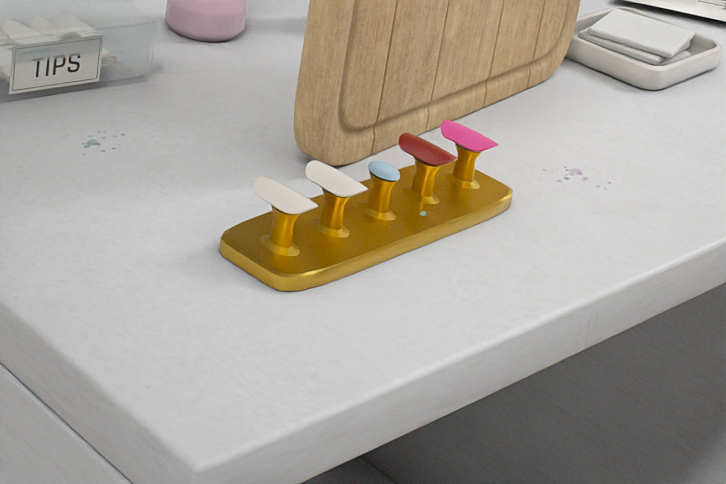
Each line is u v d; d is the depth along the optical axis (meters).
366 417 0.483
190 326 0.501
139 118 0.653
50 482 0.489
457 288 0.558
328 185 0.561
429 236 0.585
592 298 0.569
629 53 0.817
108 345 0.482
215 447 0.440
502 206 0.623
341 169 0.639
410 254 0.577
